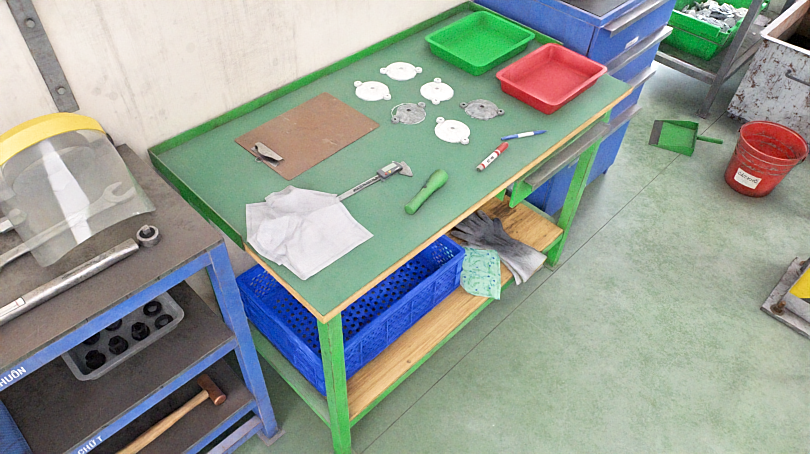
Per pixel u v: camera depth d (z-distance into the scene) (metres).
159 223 1.212
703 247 2.508
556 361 2.094
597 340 2.162
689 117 3.172
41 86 1.196
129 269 1.126
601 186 2.755
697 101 3.283
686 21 3.075
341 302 1.190
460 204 1.400
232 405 1.617
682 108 3.229
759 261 2.464
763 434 1.933
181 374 1.337
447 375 2.039
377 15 1.795
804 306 2.212
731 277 2.397
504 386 2.018
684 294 2.327
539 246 2.163
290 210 1.350
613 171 2.834
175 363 1.345
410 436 1.883
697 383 2.054
